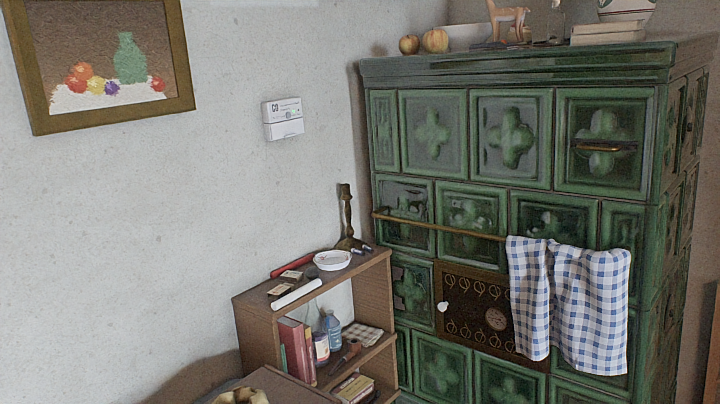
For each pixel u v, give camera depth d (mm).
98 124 1047
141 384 1210
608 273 1126
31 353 1022
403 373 1756
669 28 1554
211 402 1108
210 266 1315
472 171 1382
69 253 1053
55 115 993
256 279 1434
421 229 1550
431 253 1542
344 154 1645
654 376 1371
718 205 1592
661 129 1074
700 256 1660
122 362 1168
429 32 1431
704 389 1691
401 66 1428
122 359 1167
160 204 1191
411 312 1663
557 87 1191
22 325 1004
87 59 1029
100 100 1059
